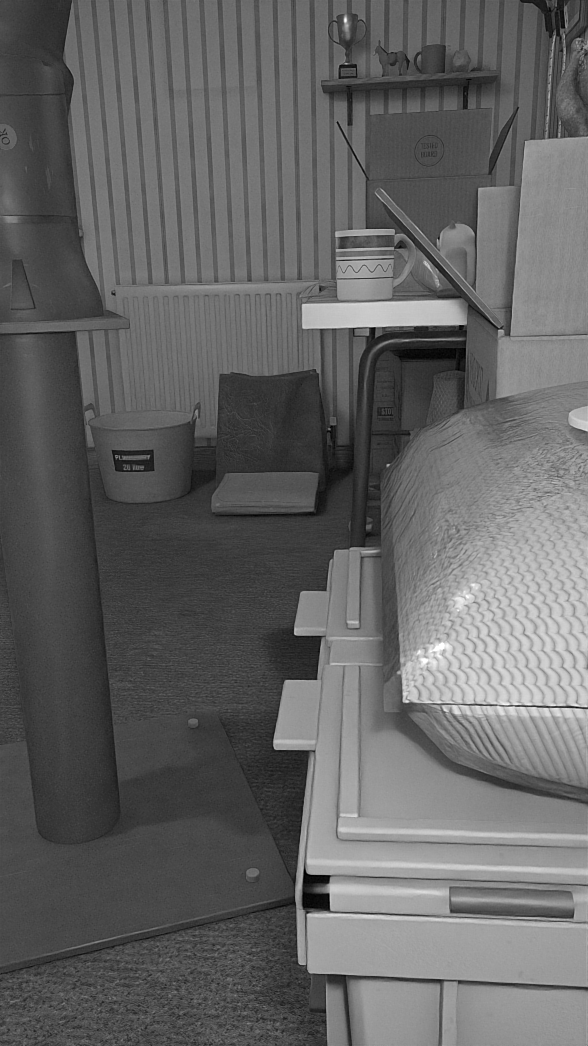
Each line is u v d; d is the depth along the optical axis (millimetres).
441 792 376
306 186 3291
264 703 1699
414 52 3130
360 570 632
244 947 1101
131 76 3244
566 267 676
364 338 3430
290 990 1035
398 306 1185
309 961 345
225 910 1144
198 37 3185
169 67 3222
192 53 3201
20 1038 986
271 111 3230
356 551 670
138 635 2028
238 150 3279
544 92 3126
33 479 1127
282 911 1158
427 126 1577
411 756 404
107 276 3460
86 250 3439
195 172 3316
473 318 980
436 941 337
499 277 1073
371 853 339
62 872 1226
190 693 1747
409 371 2824
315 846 344
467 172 1610
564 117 1216
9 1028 999
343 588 612
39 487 1131
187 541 2705
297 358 3438
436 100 3166
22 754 1524
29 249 1036
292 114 3226
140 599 2247
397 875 335
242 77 3207
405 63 3143
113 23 3200
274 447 3175
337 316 1196
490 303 1076
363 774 391
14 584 1182
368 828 345
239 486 3062
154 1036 982
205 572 2428
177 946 1106
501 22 3078
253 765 1492
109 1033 988
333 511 2980
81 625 1204
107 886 1195
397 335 1274
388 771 393
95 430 3115
